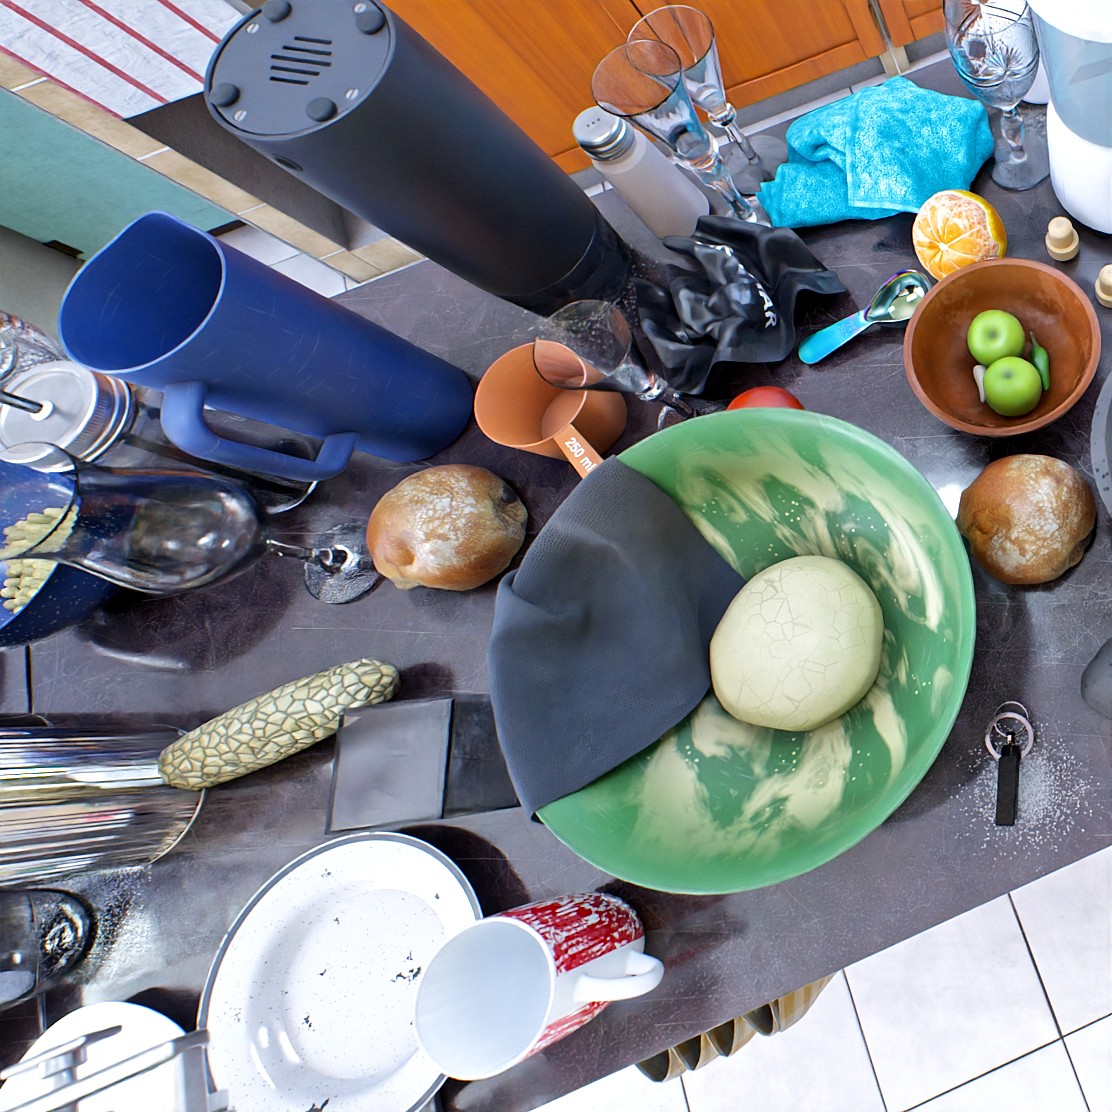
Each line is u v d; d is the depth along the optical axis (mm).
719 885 410
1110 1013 1236
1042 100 654
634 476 485
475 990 453
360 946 510
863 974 1270
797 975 494
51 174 1472
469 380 625
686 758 506
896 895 504
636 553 486
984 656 542
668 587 505
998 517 510
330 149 427
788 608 504
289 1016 501
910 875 507
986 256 576
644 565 490
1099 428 456
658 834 449
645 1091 1242
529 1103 483
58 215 1538
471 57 1362
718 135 1739
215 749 509
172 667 573
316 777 546
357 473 608
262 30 438
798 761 515
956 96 674
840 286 609
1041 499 508
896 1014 1252
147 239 470
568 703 472
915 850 511
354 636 572
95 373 483
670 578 513
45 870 477
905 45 1724
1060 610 548
